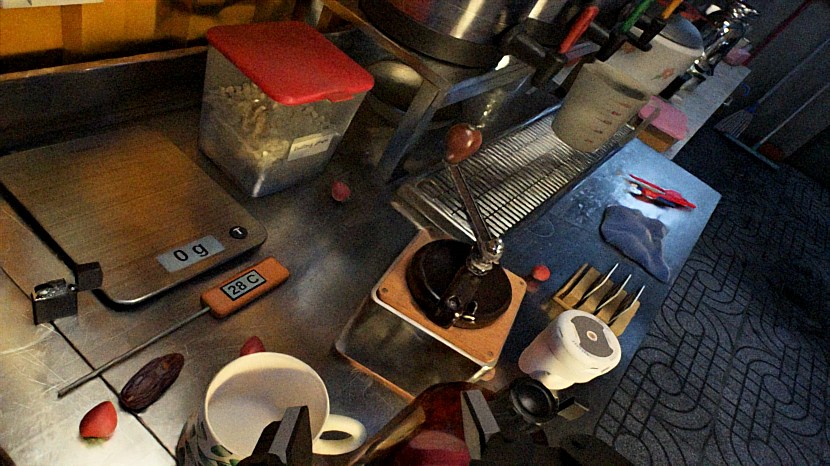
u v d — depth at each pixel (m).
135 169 0.567
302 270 0.578
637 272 0.812
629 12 0.953
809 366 2.290
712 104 1.726
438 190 0.761
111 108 0.604
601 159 0.982
